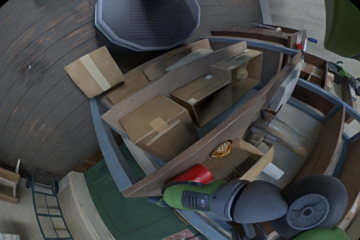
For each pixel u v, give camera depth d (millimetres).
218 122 898
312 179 53
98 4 223
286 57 583
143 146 449
